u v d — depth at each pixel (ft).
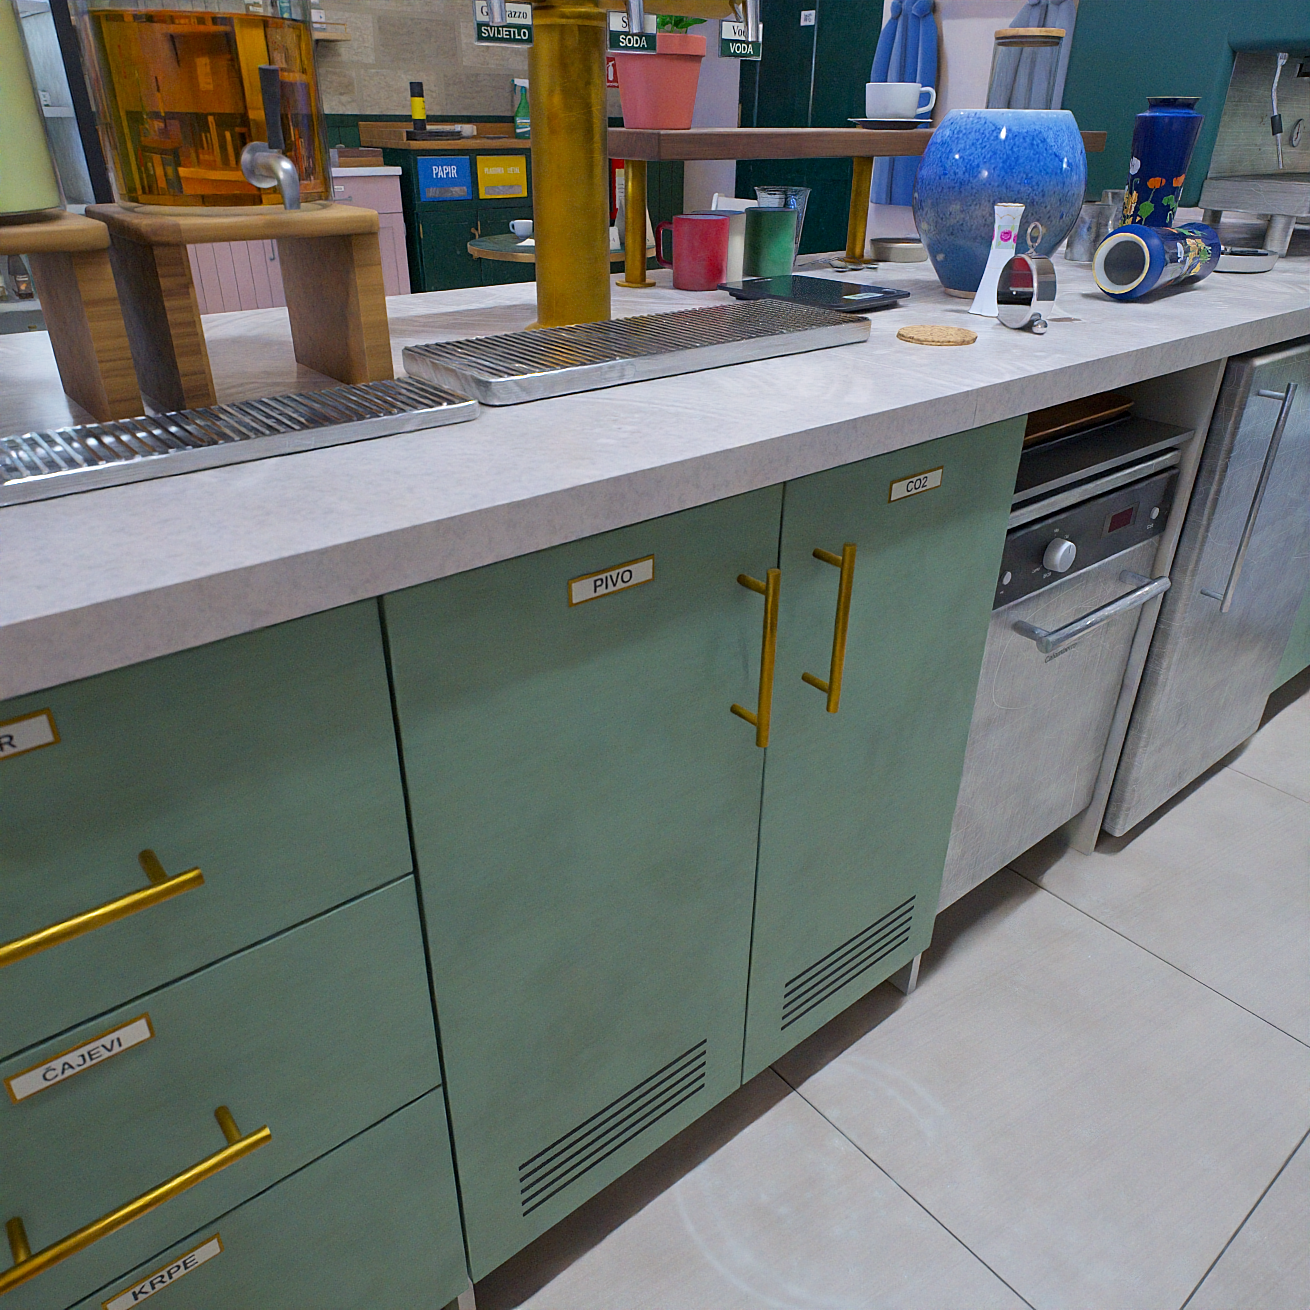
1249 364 4.408
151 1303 2.397
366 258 2.775
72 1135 2.089
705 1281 3.602
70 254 2.341
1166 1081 4.376
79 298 2.403
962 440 3.239
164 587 1.755
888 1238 3.748
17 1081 1.959
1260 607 5.698
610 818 2.816
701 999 3.486
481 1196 3.089
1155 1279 3.628
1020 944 5.089
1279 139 6.005
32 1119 2.016
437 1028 2.706
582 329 3.422
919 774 3.902
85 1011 2.003
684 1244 3.719
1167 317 4.261
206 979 2.157
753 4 3.297
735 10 3.553
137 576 1.783
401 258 15.291
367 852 2.309
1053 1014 4.695
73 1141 2.096
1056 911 5.305
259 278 14.124
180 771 1.943
